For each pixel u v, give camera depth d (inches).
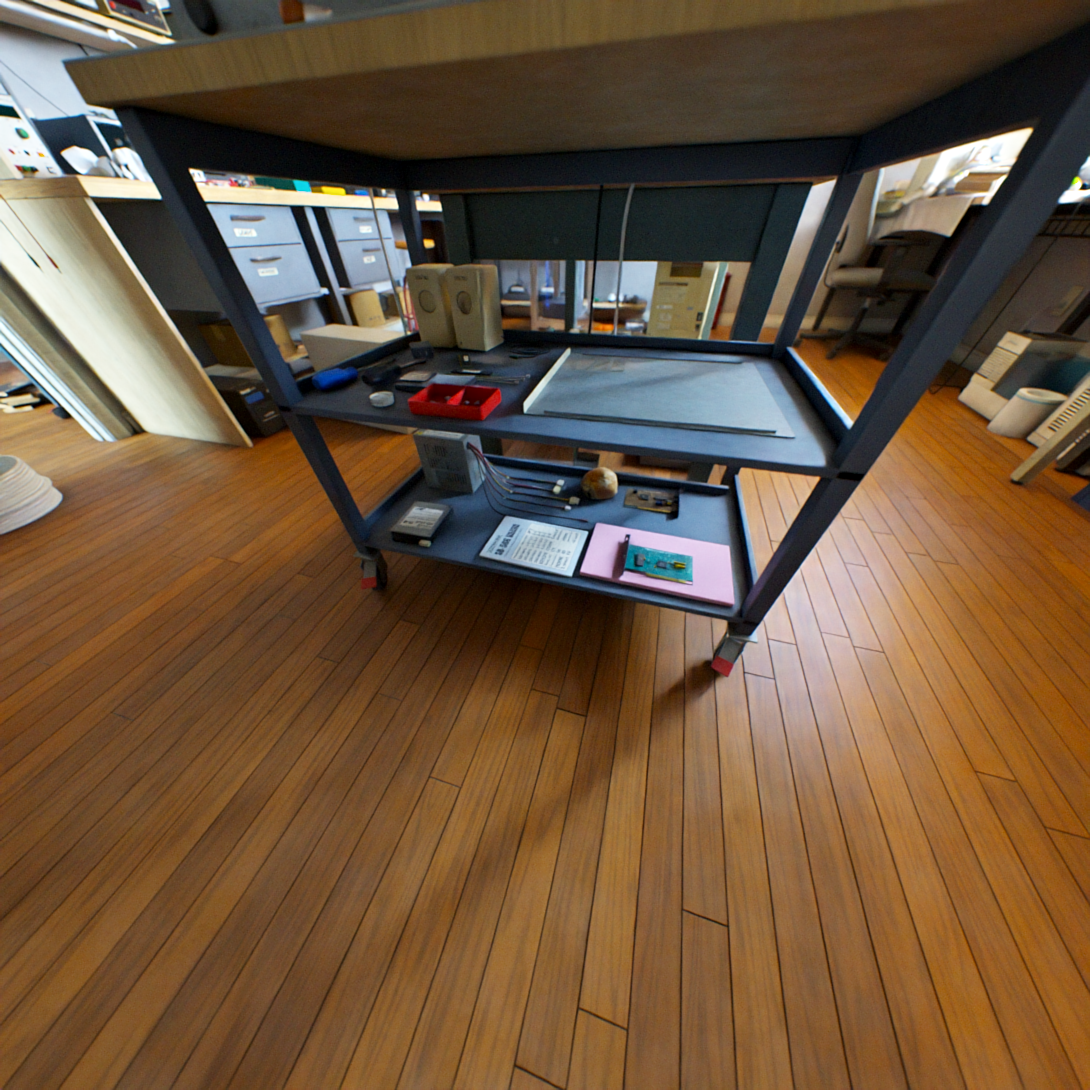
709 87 13.33
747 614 24.60
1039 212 10.23
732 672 28.39
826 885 19.27
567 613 32.83
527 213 31.46
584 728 25.37
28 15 42.83
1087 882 19.26
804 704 26.47
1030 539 39.76
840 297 110.14
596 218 30.45
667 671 28.51
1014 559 37.46
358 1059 15.39
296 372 87.61
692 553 29.38
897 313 109.11
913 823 21.20
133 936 18.12
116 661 29.64
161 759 24.14
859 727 25.24
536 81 12.55
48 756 24.34
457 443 33.31
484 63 11.09
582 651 29.91
